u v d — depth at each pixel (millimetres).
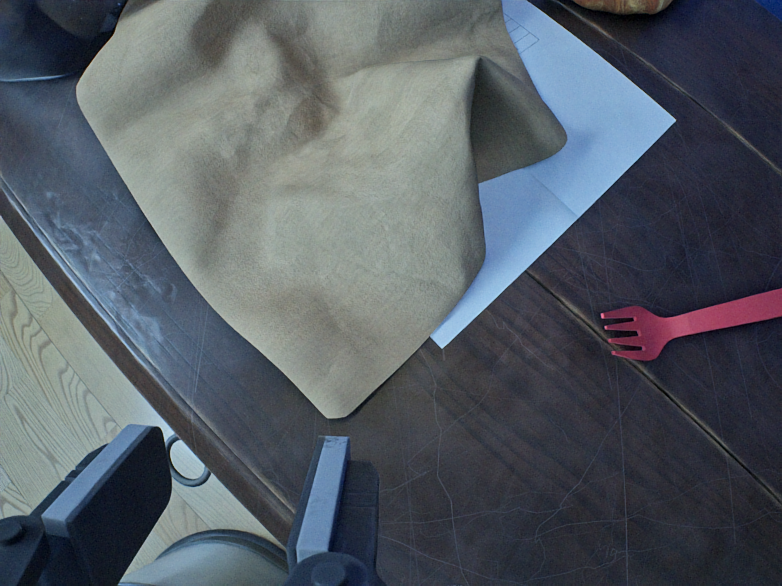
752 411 231
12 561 63
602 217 259
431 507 216
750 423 229
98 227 249
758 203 267
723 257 255
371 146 237
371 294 238
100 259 244
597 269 251
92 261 244
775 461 224
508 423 227
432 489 218
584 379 234
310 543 75
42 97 274
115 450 96
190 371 230
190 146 241
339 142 257
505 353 236
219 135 245
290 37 264
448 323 239
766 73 298
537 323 241
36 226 250
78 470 95
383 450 222
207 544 597
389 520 213
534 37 294
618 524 214
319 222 232
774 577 206
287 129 255
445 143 211
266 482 217
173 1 229
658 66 293
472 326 240
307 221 234
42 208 252
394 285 234
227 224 246
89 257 245
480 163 263
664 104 284
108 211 252
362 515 87
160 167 240
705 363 238
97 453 101
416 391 230
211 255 242
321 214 230
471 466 221
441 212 220
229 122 245
